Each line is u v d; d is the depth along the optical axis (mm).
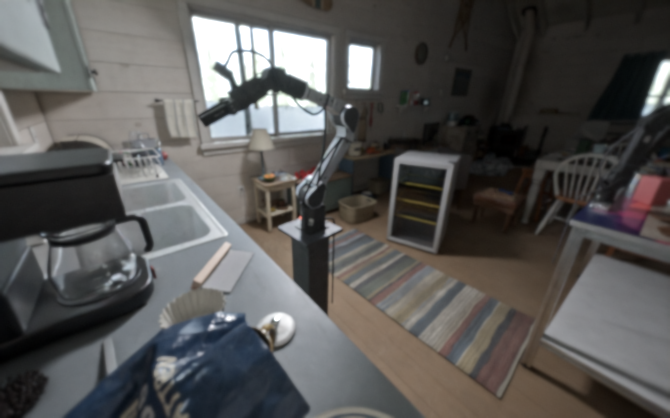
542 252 2447
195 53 2223
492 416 1189
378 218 3103
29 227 422
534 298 1883
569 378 1356
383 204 3521
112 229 553
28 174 405
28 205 414
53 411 388
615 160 2194
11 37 195
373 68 3656
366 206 2927
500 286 1996
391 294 1887
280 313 547
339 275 2083
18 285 477
